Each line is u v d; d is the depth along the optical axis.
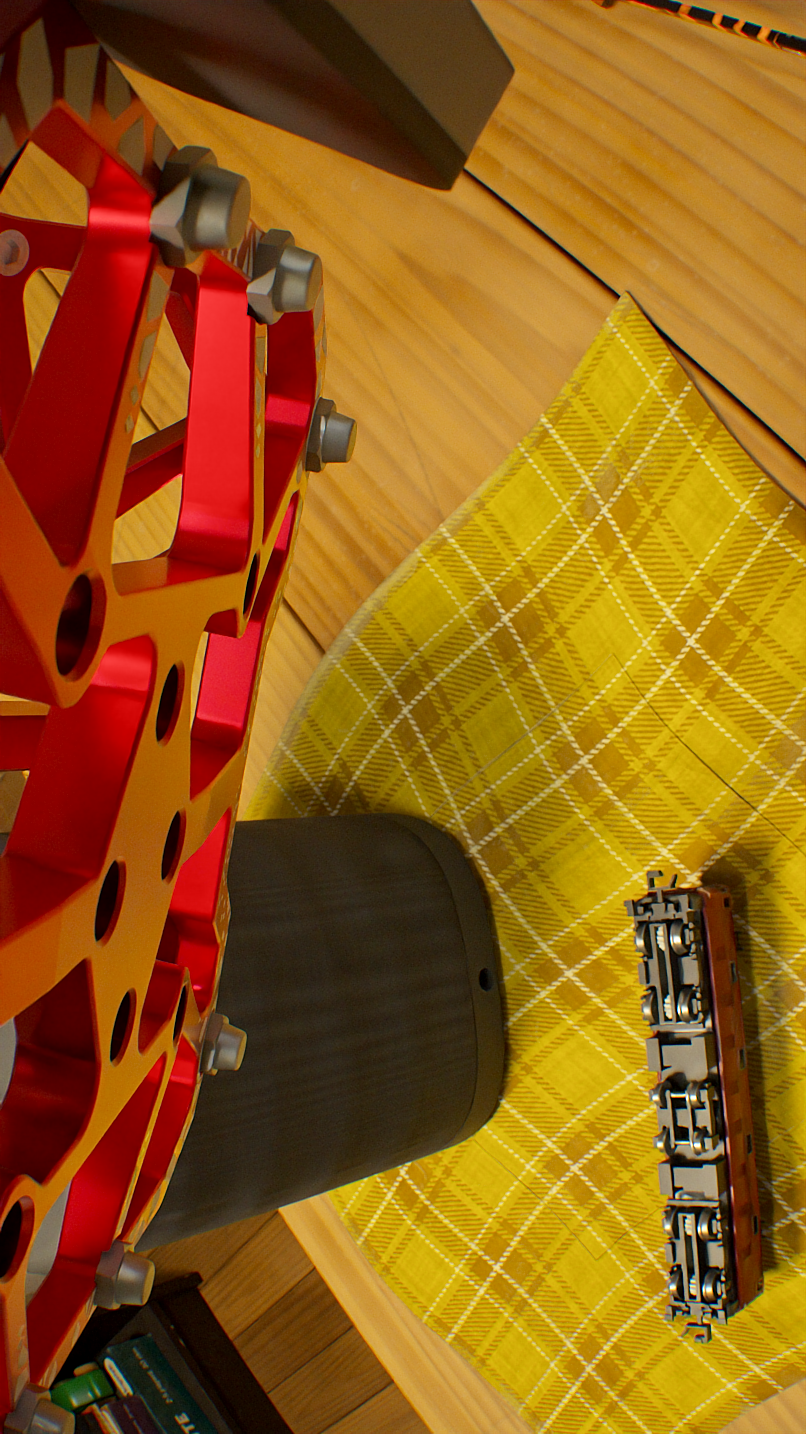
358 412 0.420
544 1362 0.364
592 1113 0.359
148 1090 0.109
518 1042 0.375
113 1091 0.091
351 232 0.425
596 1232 0.356
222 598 0.096
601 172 0.363
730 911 0.320
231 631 0.104
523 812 0.375
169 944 0.137
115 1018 0.088
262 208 0.453
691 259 0.345
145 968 0.095
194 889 0.125
